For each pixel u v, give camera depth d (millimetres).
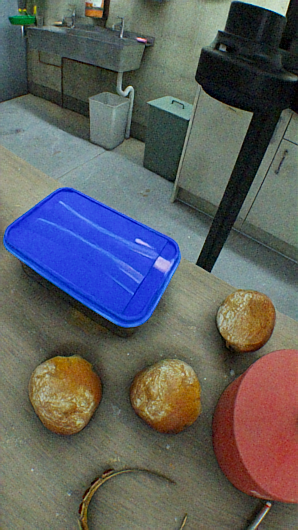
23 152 2021
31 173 659
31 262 365
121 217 470
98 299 342
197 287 494
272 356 320
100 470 247
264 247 1706
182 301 465
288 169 1336
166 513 217
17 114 2529
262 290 1431
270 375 299
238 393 278
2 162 671
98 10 1891
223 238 619
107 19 2022
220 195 1642
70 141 2276
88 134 2430
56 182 650
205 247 661
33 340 358
